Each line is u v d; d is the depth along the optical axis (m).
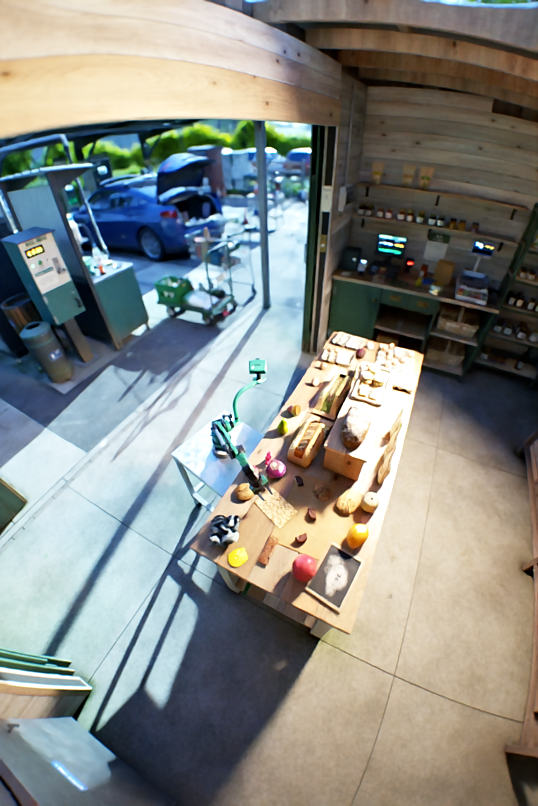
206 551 1.168
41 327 2.800
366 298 2.988
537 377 2.930
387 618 1.636
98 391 3.101
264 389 3.074
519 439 2.554
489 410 2.821
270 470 1.374
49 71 0.488
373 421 1.401
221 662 1.498
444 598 1.694
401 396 1.796
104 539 1.982
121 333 3.610
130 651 1.520
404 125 2.308
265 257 3.824
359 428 1.261
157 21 0.631
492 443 2.530
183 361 3.451
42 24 0.408
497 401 2.910
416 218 2.778
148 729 1.264
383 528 2.028
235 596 1.741
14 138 5.305
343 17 0.881
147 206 5.329
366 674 1.445
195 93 0.872
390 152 2.502
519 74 1.049
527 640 1.481
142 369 3.358
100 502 2.183
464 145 2.207
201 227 5.665
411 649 1.516
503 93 1.780
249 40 0.955
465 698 1.322
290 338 3.756
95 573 1.819
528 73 1.021
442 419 2.746
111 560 1.882
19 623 1.572
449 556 1.872
